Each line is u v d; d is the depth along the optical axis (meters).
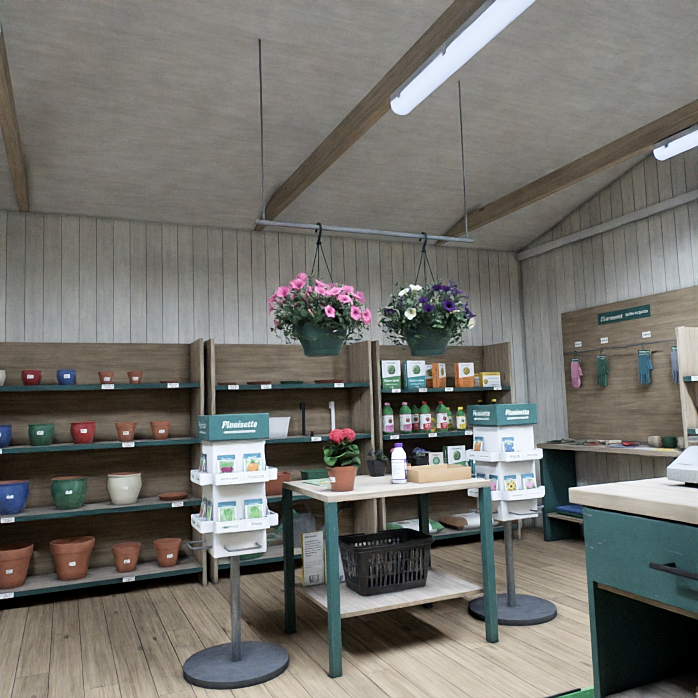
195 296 4.714
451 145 4.224
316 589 3.151
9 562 3.803
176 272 4.674
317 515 4.817
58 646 3.167
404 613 3.485
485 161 4.458
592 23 3.354
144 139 3.762
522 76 3.674
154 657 2.981
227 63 3.285
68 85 3.285
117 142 3.756
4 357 4.164
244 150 3.985
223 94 3.494
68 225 4.404
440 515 5.373
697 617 1.233
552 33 3.384
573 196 5.100
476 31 2.249
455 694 2.496
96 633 3.337
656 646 1.520
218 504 2.756
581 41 3.469
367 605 2.871
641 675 1.493
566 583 3.945
